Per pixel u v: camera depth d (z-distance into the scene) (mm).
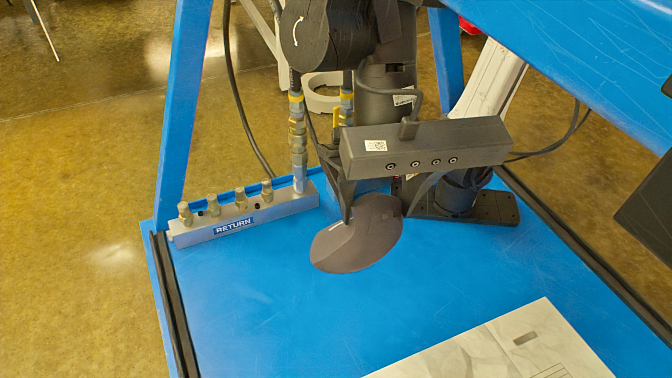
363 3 348
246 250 679
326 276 650
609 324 606
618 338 592
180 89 561
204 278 644
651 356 576
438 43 694
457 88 759
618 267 1808
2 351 1521
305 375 551
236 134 2344
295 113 614
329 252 470
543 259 678
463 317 609
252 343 578
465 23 2868
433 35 696
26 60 2809
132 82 2661
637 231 107
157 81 2674
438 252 684
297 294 629
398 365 561
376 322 601
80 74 2710
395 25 360
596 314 616
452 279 651
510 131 2406
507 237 706
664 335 585
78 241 1846
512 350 578
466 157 343
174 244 684
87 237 1861
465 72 2809
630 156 2283
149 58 2853
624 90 118
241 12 3330
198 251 676
